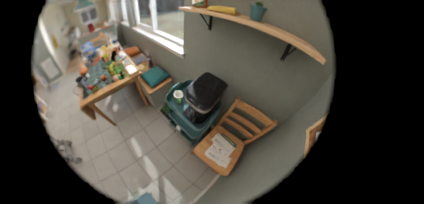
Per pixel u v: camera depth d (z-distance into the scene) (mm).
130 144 996
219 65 759
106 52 1455
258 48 487
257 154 488
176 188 607
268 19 379
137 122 1276
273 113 524
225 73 746
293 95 383
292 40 219
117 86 911
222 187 439
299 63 320
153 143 1058
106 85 886
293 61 346
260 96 579
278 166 214
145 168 775
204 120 680
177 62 1184
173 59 1222
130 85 1855
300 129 252
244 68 608
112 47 1563
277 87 463
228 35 600
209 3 587
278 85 455
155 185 615
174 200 475
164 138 1129
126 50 1907
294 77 361
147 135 1139
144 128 1216
